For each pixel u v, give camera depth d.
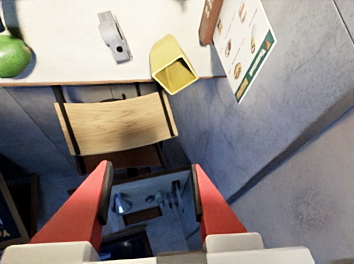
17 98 1.316
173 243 2.391
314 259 0.568
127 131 0.809
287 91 0.499
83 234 0.074
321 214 0.504
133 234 2.469
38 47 0.444
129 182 1.240
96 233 0.081
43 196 2.133
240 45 0.429
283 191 0.611
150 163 1.016
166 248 2.356
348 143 0.398
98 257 0.079
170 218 2.449
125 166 0.948
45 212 2.105
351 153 0.398
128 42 0.489
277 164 0.591
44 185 2.159
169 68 0.561
